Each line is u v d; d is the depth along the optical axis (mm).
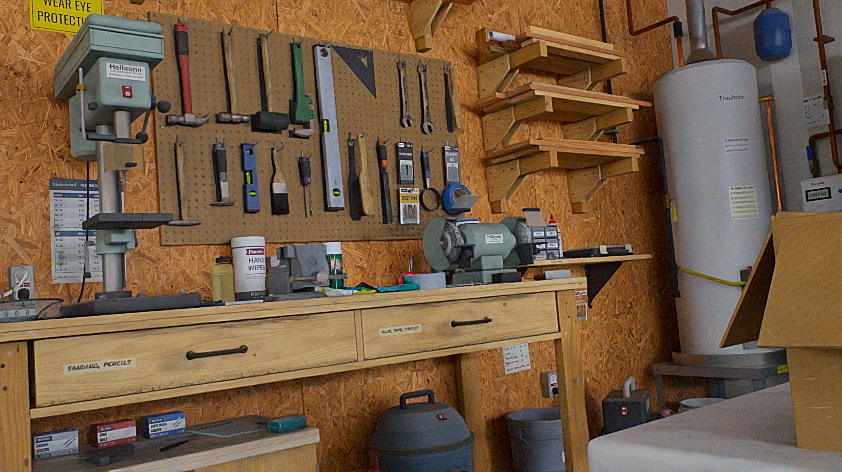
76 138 1953
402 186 2759
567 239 3328
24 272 1887
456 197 2924
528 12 3338
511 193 3013
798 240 587
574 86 3324
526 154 2833
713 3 3820
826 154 3379
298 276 1763
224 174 2284
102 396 1521
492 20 3189
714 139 3252
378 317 1959
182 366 1628
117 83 1732
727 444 631
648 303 3641
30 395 1591
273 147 2448
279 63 2498
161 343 1606
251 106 2416
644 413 2876
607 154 3008
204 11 2379
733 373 3120
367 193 2546
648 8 3928
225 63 2376
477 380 2840
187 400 2207
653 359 3616
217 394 2265
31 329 1430
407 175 2753
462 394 2796
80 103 1728
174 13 2317
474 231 2420
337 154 2550
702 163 3270
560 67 3204
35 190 2018
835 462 549
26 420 1433
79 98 1887
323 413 2480
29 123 2028
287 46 2524
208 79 2335
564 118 3239
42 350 1463
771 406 783
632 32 3706
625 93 3718
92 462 1672
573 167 3259
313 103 2562
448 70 2966
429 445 2268
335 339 1872
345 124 2634
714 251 3235
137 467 1613
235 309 1688
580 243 3379
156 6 2284
